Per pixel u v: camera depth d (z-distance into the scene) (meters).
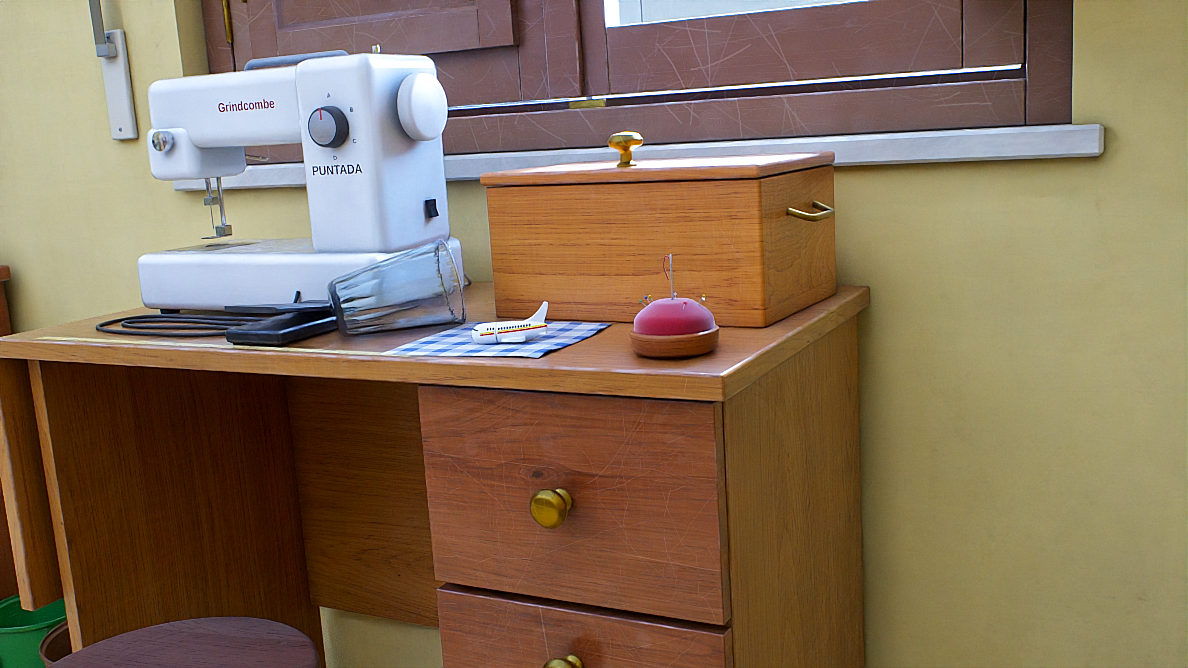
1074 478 1.208
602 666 0.990
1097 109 1.132
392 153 1.223
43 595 1.342
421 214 1.272
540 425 0.972
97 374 1.357
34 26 1.799
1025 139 1.148
